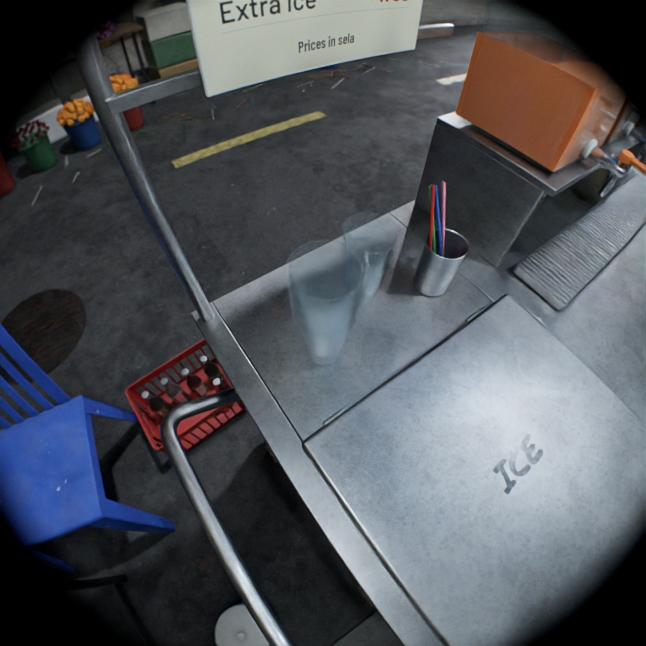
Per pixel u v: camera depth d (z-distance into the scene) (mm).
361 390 530
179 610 1014
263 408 511
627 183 848
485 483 424
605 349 577
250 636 868
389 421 468
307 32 316
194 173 2324
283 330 587
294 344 572
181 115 2832
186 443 1321
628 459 434
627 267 694
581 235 709
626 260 707
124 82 2400
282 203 2144
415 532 393
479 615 340
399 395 489
